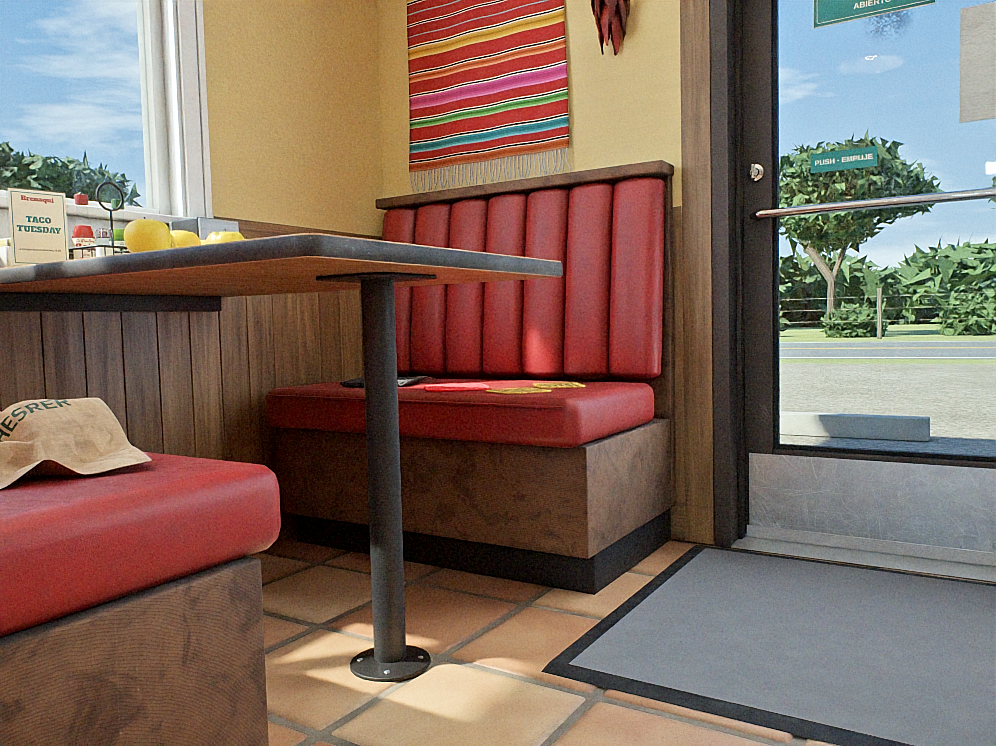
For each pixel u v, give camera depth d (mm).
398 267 1218
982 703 1236
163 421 1991
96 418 1005
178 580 869
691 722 1222
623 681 1345
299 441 2184
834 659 1407
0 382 1660
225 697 902
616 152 2243
